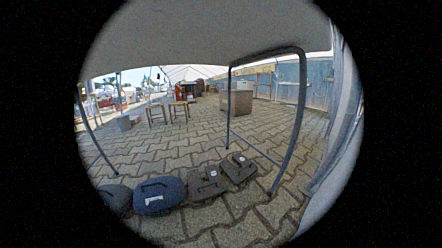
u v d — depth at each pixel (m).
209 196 0.343
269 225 0.193
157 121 1.425
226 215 0.266
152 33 0.140
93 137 0.240
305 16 0.075
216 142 0.860
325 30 0.079
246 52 0.324
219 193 0.364
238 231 0.193
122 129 0.962
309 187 0.268
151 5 0.067
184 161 0.608
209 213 0.276
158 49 0.230
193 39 0.212
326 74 1.453
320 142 0.626
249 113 1.707
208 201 0.336
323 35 0.096
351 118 0.135
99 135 0.756
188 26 0.149
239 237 0.169
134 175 0.401
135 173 0.418
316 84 1.794
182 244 0.134
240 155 0.631
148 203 0.222
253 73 4.037
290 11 0.079
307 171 0.394
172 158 0.630
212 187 0.393
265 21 0.125
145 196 0.244
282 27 0.130
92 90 0.779
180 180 0.388
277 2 0.070
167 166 0.541
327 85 1.373
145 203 0.218
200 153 0.709
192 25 0.147
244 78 4.489
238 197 0.351
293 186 0.337
